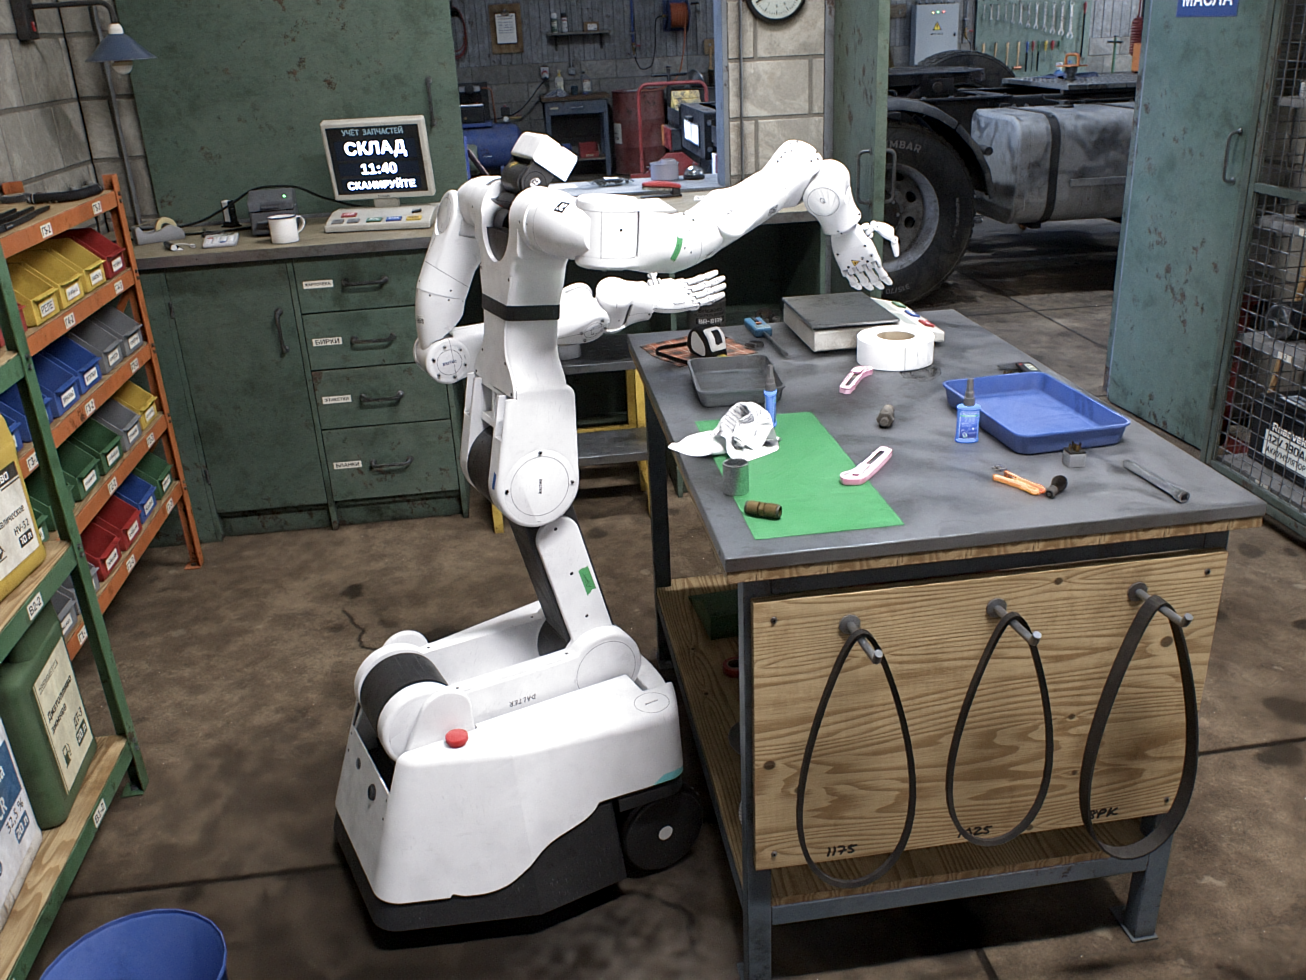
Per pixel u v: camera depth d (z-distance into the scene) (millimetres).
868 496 1649
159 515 3163
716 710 2265
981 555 1538
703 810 2311
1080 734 1702
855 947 1949
